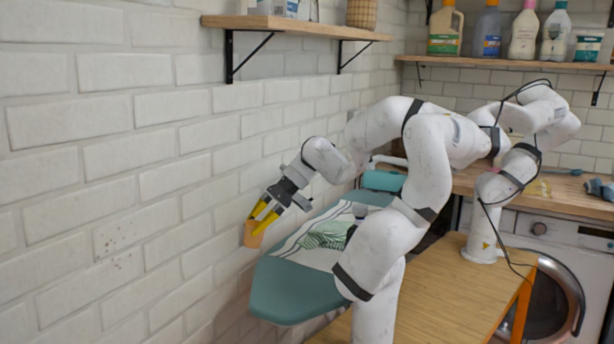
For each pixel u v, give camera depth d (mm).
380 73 2102
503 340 1914
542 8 2090
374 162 1838
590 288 1753
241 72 1090
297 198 1188
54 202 697
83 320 783
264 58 1173
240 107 1110
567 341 1838
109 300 829
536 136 1421
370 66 1957
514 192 1400
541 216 1773
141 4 790
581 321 1711
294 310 960
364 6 1456
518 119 1235
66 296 742
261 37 1147
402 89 2471
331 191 1770
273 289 1040
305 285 1063
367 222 810
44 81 653
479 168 2129
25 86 629
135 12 780
